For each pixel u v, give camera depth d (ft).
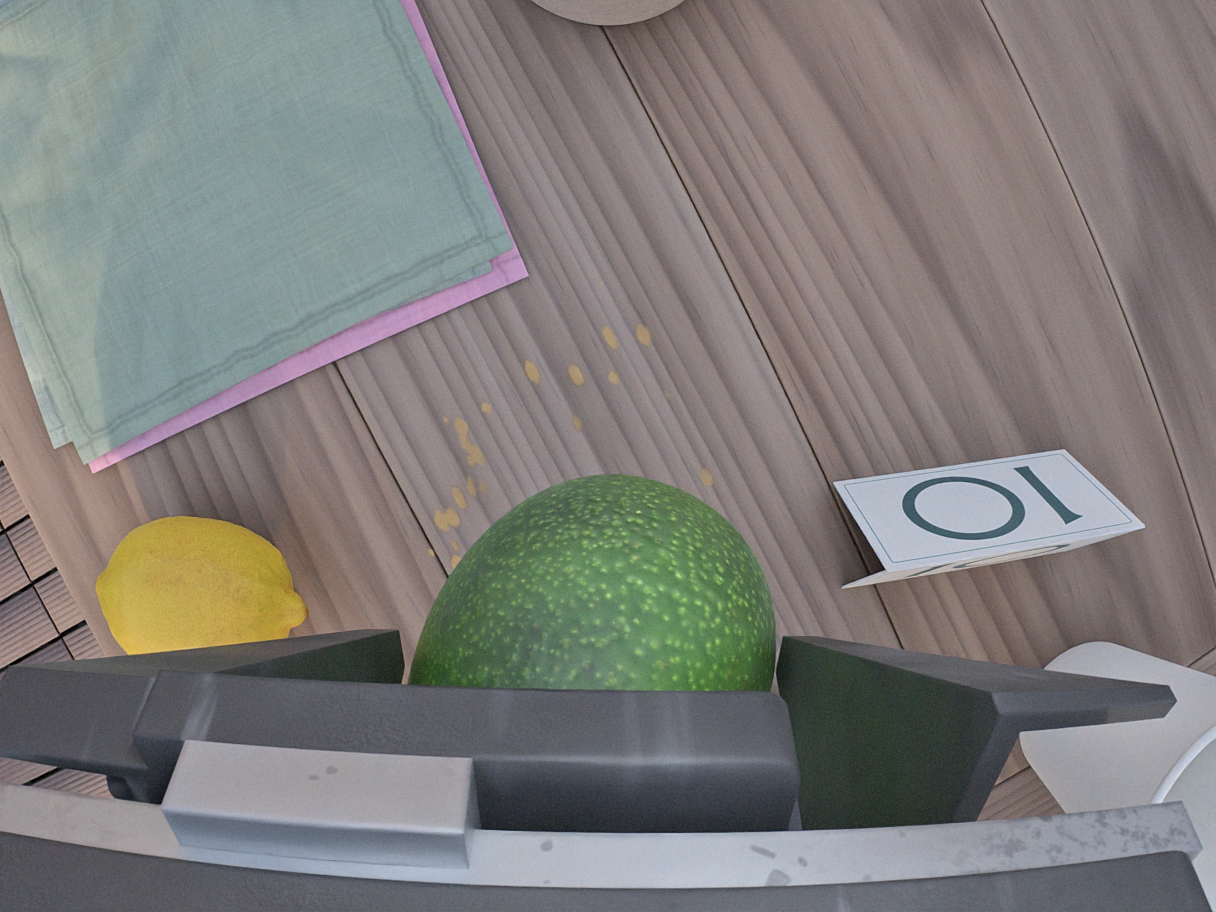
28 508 1.010
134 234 0.968
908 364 1.049
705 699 0.238
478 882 0.210
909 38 1.005
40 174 0.952
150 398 0.991
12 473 1.004
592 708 0.235
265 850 0.210
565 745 0.225
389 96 0.968
